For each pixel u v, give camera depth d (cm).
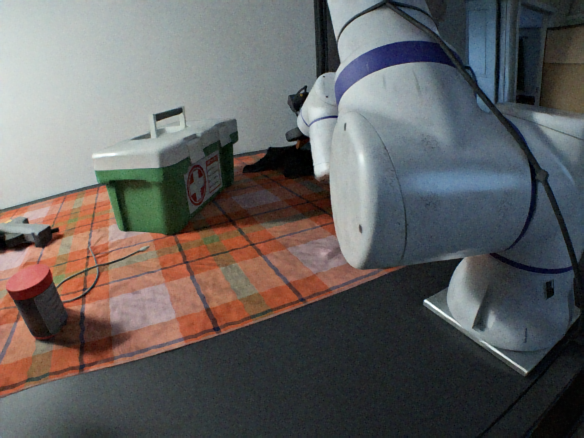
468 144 27.4
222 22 117.1
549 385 31.5
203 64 120.4
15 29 83.6
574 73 71.8
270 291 53.6
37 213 91.4
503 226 28.7
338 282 55.0
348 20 35.1
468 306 40.3
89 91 103.0
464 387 33.7
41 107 95.6
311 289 53.6
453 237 28.6
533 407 29.4
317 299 51.2
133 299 51.7
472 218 27.7
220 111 130.8
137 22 101.9
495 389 32.5
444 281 53.4
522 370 33.2
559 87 76.6
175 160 66.4
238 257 63.6
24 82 89.7
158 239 71.6
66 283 55.4
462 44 266.3
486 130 28.5
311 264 60.4
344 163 31.9
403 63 29.4
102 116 108.9
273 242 68.5
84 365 37.5
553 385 31.4
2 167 94.8
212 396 35.0
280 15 126.5
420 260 31.2
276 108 141.7
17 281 38.7
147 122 118.4
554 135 27.4
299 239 69.2
